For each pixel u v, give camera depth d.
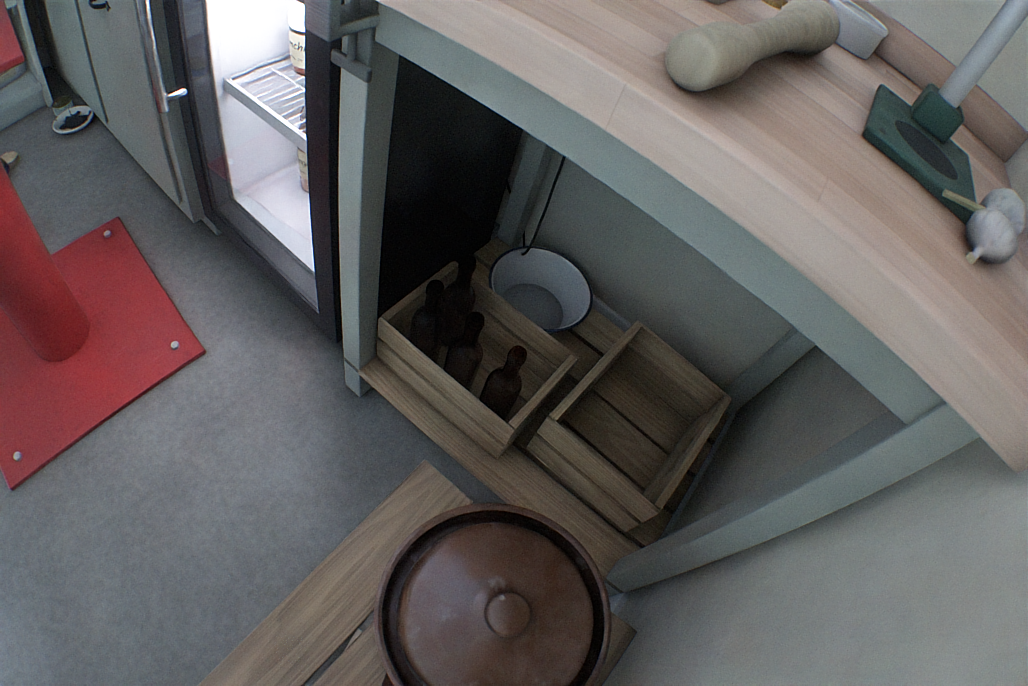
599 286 1.256
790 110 0.363
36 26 1.283
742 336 1.082
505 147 1.053
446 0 0.344
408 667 0.434
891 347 0.299
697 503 0.980
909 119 0.435
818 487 0.462
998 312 0.303
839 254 0.289
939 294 0.285
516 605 0.423
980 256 0.329
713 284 1.053
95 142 1.280
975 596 0.248
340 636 0.625
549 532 0.526
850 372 0.378
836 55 0.514
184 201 1.081
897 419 0.387
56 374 0.908
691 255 1.045
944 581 0.285
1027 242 0.422
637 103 0.314
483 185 1.093
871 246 0.286
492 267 1.099
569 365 0.947
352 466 1.012
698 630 0.582
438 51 0.435
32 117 1.274
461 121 0.852
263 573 0.857
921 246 0.311
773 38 0.354
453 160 0.921
